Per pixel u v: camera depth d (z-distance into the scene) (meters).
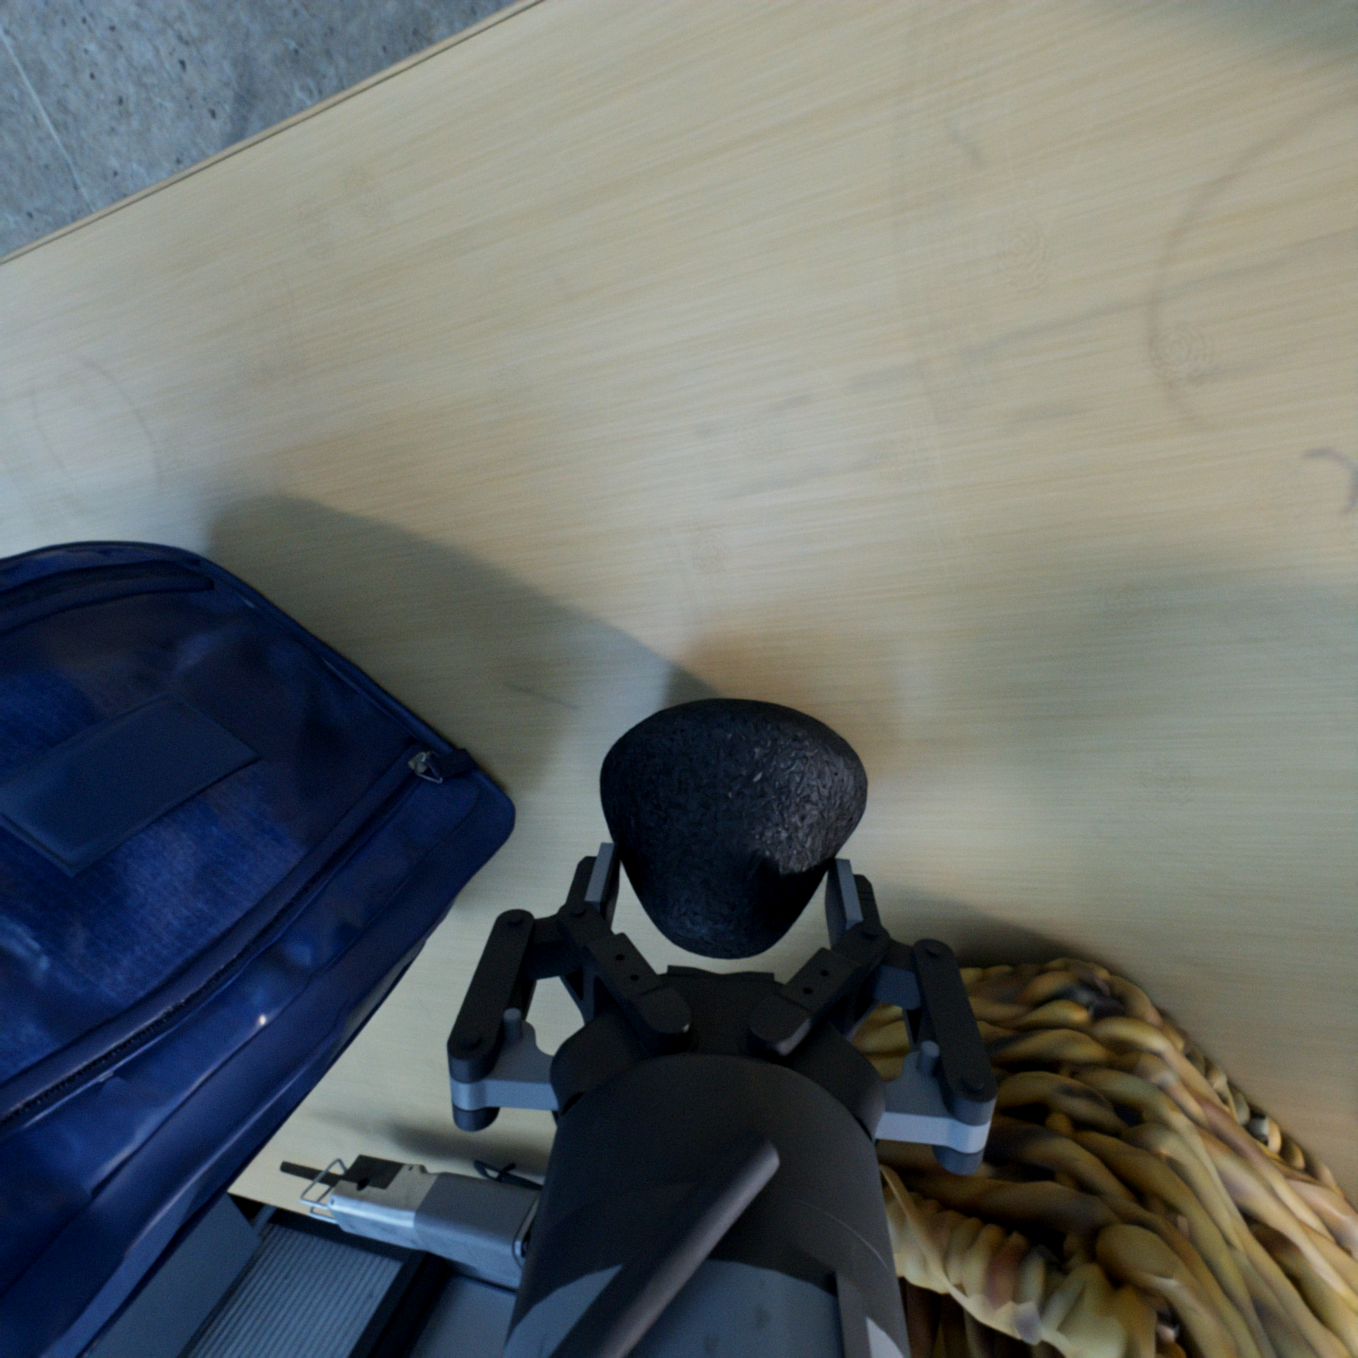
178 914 0.285
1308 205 0.202
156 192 0.313
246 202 0.302
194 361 0.345
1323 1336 0.257
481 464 0.319
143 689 0.326
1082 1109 0.268
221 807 0.312
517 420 0.305
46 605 0.330
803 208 0.239
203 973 0.275
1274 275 0.210
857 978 0.232
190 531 0.395
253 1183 0.787
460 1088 0.204
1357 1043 0.304
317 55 1.019
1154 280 0.218
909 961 0.247
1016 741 0.295
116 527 0.412
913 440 0.259
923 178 0.226
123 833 0.286
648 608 0.323
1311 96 0.193
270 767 0.332
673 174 0.247
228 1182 0.338
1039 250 0.224
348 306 0.307
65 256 0.343
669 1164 0.150
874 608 0.290
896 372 0.251
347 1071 0.607
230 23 1.039
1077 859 0.309
